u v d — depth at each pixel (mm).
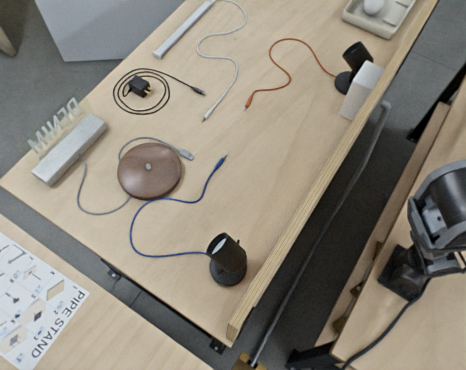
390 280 801
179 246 849
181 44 1113
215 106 1018
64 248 1726
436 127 1686
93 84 2136
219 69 1074
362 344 768
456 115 1020
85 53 2162
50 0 1854
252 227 872
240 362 1536
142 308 1619
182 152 944
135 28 2040
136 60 1083
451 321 790
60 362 707
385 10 1187
